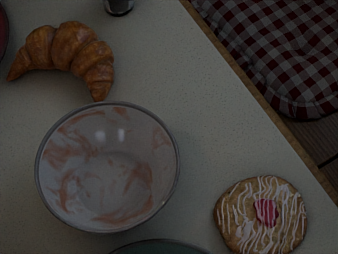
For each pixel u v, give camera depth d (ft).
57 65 2.946
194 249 2.599
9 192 2.804
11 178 2.831
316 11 4.184
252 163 2.808
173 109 2.933
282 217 2.629
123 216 2.687
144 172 2.769
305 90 3.956
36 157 2.636
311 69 3.991
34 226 2.736
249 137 2.859
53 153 2.711
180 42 3.076
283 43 4.096
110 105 2.735
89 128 2.777
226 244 2.649
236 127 2.882
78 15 3.168
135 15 3.152
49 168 2.688
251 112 2.909
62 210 2.616
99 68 2.913
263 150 2.831
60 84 3.013
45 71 3.046
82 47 2.918
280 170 2.789
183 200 2.754
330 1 4.222
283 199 2.664
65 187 2.718
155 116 2.688
